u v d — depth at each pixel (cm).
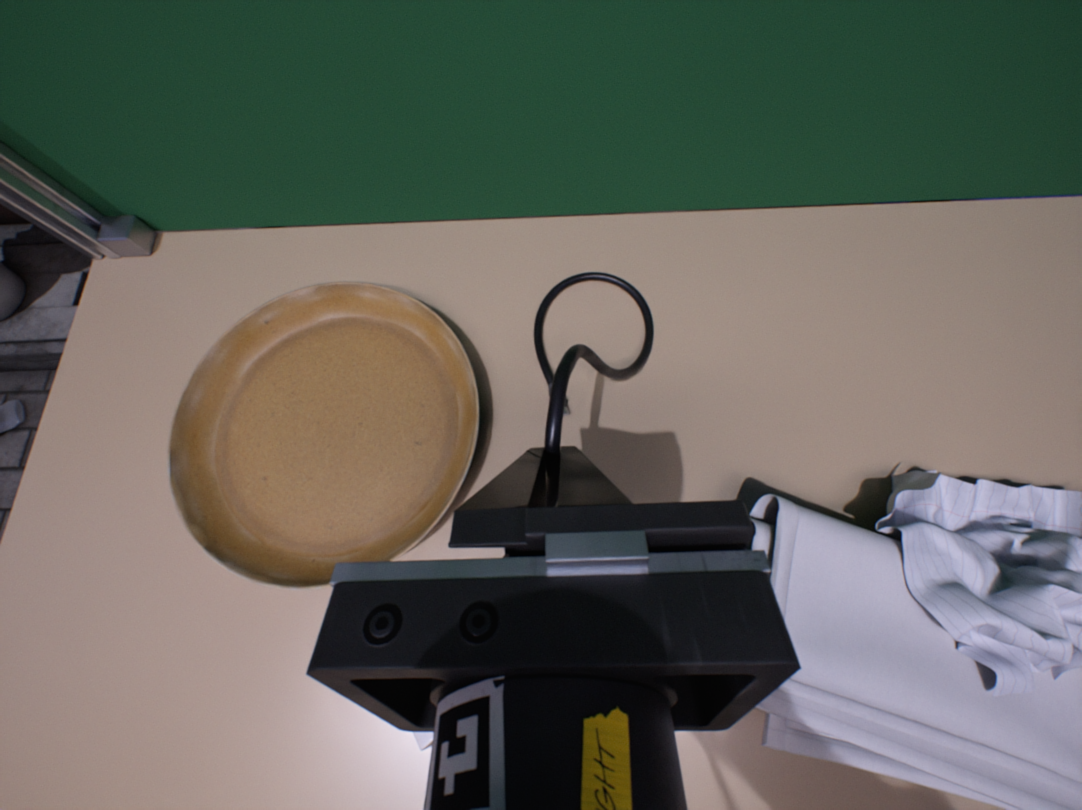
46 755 31.5
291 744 30.9
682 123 33.3
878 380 36.4
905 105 32.0
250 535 34.5
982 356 36.5
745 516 10.3
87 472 37.4
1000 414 35.1
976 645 26.6
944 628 27.0
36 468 37.8
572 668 9.0
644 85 30.5
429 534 34.6
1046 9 26.2
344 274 41.9
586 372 37.8
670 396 36.9
